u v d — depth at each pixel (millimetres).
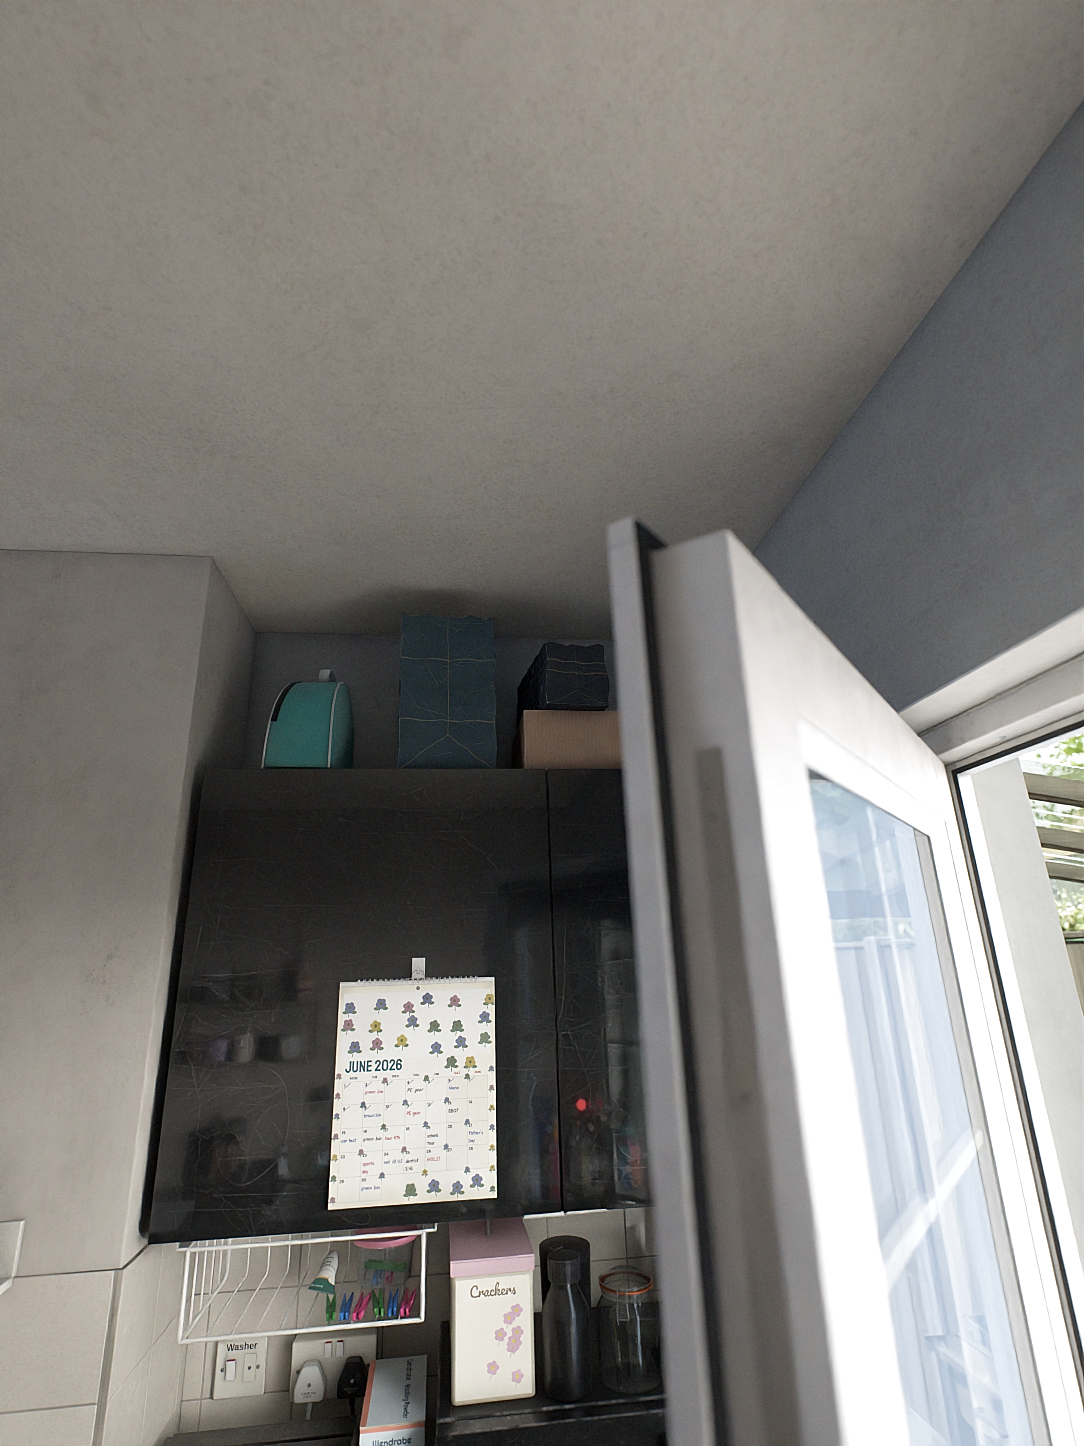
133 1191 1076
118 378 980
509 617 1697
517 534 1368
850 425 1097
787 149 728
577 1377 1061
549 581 1541
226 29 621
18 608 1327
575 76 662
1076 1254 872
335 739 1382
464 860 1306
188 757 1287
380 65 649
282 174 735
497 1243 1167
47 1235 1039
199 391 1007
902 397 970
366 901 1264
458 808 1335
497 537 1376
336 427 1082
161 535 1335
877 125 709
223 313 889
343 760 1458
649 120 699
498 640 1793
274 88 663
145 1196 1118
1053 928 1065
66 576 1357
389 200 764
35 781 1234
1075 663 802
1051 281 729
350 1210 1117
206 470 1166
